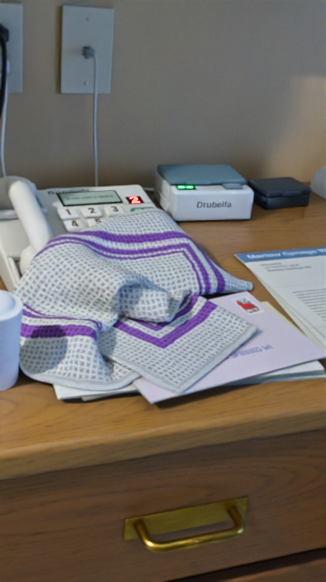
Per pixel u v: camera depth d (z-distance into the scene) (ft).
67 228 2.830
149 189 3.710
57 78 3.455
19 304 2.084
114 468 2.062
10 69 3.354
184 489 2.181
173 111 3.707
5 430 1.981
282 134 3.959
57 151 3.602
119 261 2.637
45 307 2.412
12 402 2.092
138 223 2.823
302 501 2.370
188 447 2.097
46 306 2.413
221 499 2.248
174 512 2.201
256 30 3.669
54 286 2.398
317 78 3.887
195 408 2.137
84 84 3.486
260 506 2.317
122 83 3.564
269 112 3.880
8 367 2.111
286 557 2.538
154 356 2.259
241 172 3.976
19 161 3.562
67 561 2.152
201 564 2.342
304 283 2.899
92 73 3.478
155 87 3.625
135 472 2.093
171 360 2.248
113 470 2.064
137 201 3.098
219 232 3.319
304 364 2.339
